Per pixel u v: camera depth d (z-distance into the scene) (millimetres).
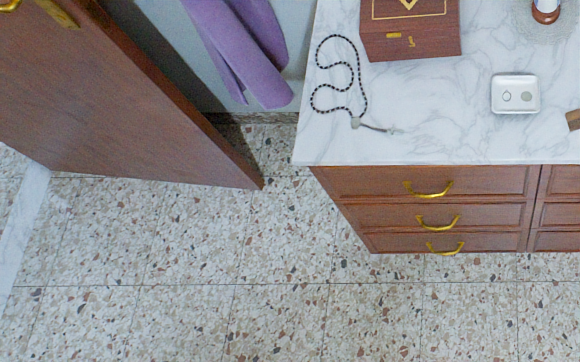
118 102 1424
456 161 1119
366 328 1748
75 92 1397
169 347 1720
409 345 1728
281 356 1712
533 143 1132
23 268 1817
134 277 1808
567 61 1215
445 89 1183
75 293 1785
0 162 1972
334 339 1734
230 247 1852
